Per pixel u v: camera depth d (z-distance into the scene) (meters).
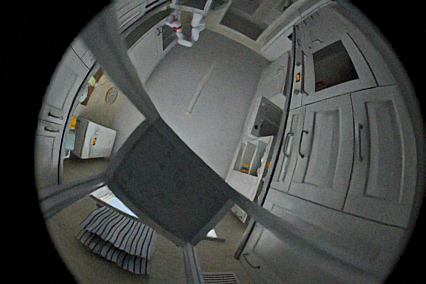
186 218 0.438
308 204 0.413
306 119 0.559
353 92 0.296
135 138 0.329
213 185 0.475
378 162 0.187
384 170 0.160
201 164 0.418
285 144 0.608
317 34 0.491
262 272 0.430
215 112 1.978
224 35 1.926
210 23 1.587
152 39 0.844
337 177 0.334
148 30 0.644
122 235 0.349
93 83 0.366
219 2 0.516
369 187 0.206
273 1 1.126
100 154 0.965
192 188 0.445
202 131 1.918
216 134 2.003
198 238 0.419
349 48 0.250
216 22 1.548
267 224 0.252
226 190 0.454
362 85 0.241
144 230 0.479
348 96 0.324
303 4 0.547
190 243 0.407
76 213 0.231
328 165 0.387
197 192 0.453
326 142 0.420
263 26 2.189
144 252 0.336
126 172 0.348
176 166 0.422
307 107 0.567
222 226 1.099
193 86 1.813
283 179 0.602
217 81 1.957
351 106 0.312
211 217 0.445
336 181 0.334
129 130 1.475
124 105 1.394
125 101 1.392
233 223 1.254
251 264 0.519
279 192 0.588
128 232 0.401
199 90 1.784
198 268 0.292
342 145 0.343
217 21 1.507
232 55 2.029
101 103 0.877
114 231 0.323
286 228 0.208
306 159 0.501
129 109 1.441
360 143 0.244
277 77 1.517
